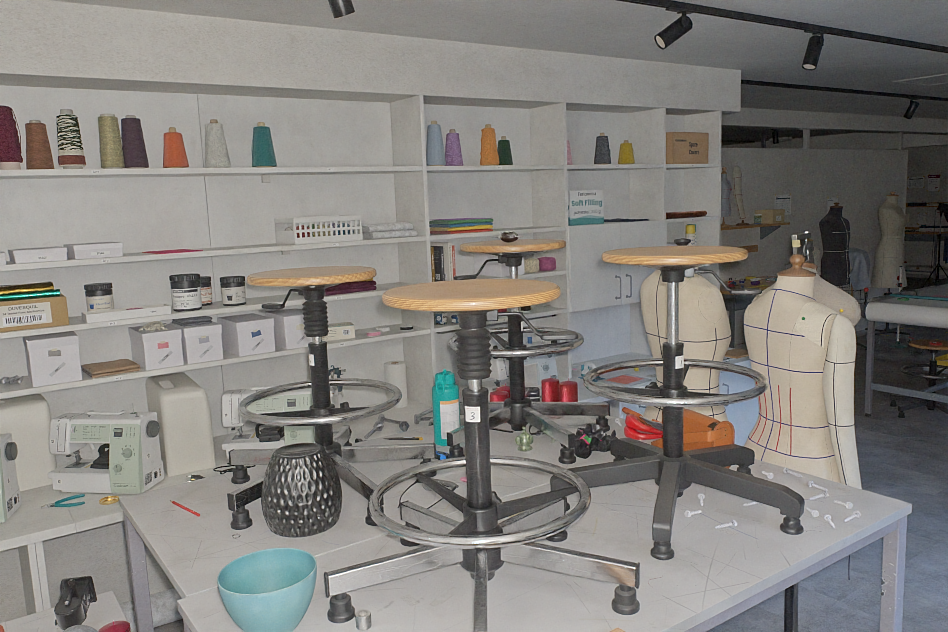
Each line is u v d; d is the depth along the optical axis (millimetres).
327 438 2137
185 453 3132
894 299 5883
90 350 3291
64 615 1952
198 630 1477
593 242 4490
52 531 2639
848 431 2175
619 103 4527
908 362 7805
